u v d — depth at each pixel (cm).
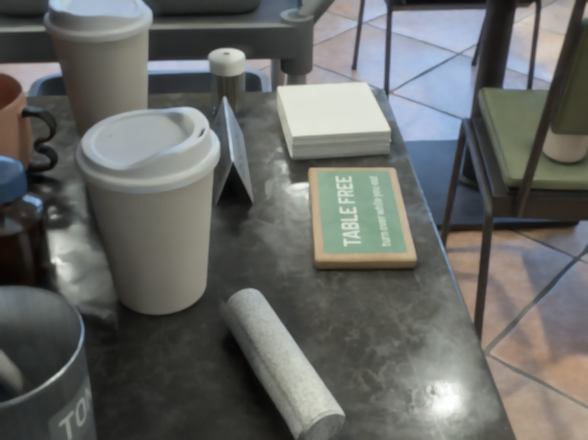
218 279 61.9
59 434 41.6
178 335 56.8
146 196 51.4
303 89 83.2
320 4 102.5
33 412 39.5
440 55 309.6
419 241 66.4
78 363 41.6
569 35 122.4
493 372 173.3
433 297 60.7
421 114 269.7
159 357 55.0
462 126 179.6
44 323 46.1
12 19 108.0
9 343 47.0
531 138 160.0
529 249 209.5
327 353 55.6
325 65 300.1
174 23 107.9
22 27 99.5
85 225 67.3
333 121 77.7
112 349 55.5
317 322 58.2
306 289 61.2
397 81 290.1
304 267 63.3
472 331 57.7
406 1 231.9
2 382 44.6
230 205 70.2
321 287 61.4
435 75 294.8
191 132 54.3
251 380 53.4
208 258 64.0
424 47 315.6
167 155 50.7
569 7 354.8
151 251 54.4
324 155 76.7
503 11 201.9
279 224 68.0
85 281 61.4
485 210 150.1
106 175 51.1
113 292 60.4
